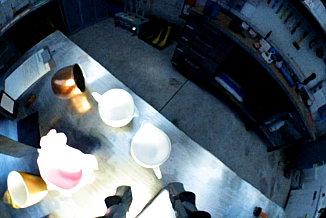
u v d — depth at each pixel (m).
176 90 1.523
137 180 0.280
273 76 0.785
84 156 0.224
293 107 0.791
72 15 1.351
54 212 0.174
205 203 0.277
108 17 2.055
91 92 0.355
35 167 0.214
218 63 1.176
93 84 0.368
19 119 0.249
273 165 1.342
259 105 1.262
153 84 1.492
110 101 0.333
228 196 0.293
